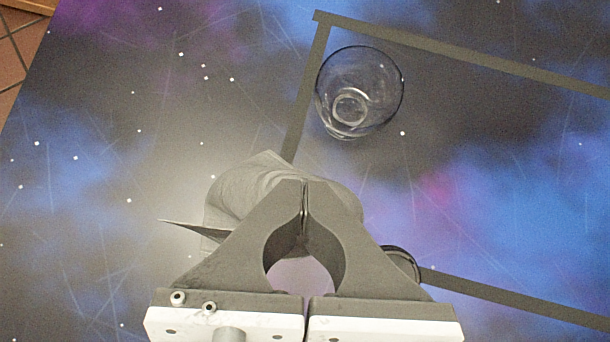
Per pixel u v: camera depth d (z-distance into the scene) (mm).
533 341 473
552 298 484
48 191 490
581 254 496
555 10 566
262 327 97
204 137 510
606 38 560
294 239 155
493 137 524
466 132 524
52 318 460
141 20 541
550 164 519
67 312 462
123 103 516
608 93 542
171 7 546
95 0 545
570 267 492
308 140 514
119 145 504
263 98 524
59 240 478
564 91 541
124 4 545
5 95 1308
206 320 96
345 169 508
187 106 518
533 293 484
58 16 538
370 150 514
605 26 564
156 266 476
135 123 511
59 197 488
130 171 498
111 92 518
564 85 542
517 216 503
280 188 156
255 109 520
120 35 535
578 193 512
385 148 515
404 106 528
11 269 469
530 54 551
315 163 508
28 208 484
